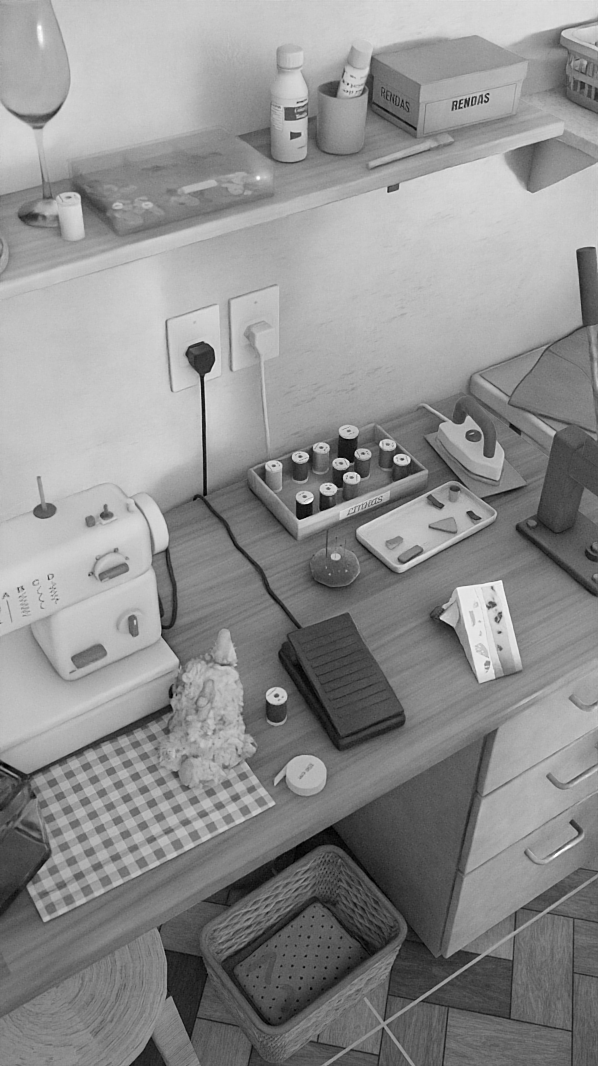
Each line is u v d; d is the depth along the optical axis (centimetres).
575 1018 183.9
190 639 145.0
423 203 164.1
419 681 140.3
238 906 180.8
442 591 152.3
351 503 160.7
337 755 131.7
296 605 149.9
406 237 166.2
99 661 128.4
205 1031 181.4
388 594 151.7
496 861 170.5
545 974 189.4
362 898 188.0
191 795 127.1
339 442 169.3
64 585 118.1
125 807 125.8
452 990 187.1
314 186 127.9
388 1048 179.8
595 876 203.3
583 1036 181.7
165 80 128.8
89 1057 133.5
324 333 168.2
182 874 119.8
